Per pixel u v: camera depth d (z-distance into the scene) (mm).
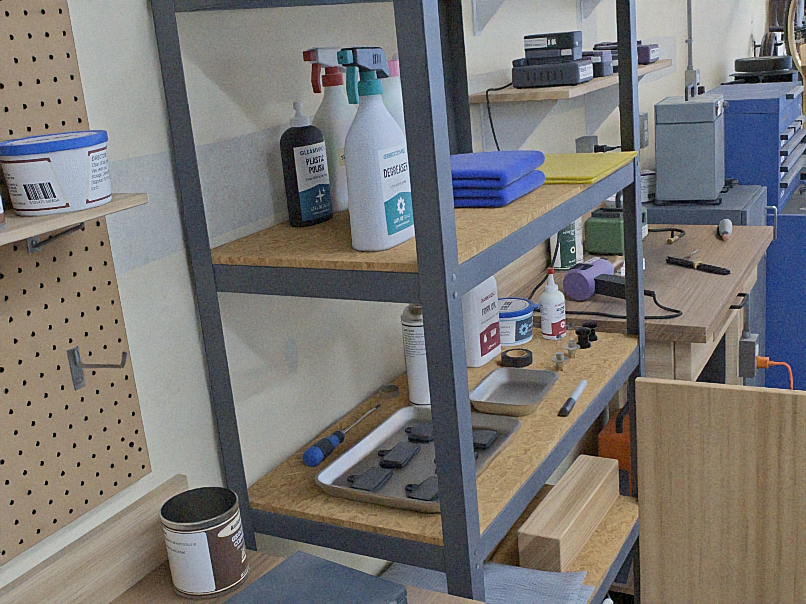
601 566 1843
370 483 1417
